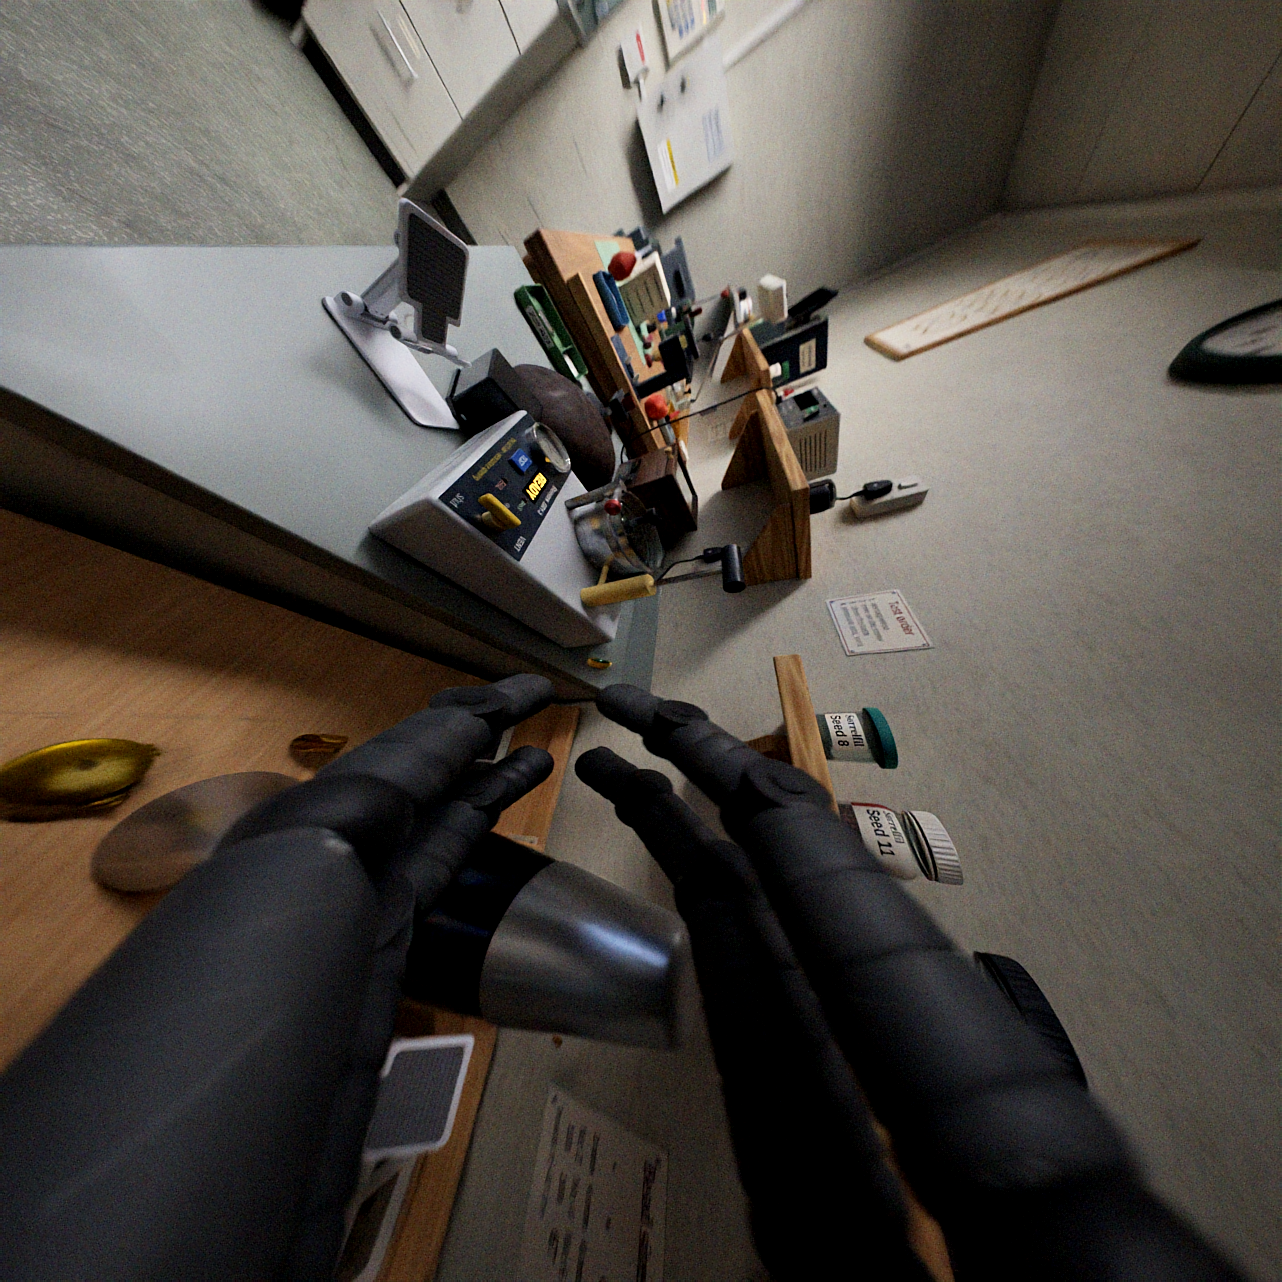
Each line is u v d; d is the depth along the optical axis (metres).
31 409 0.145
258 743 0.259
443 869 0.065
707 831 0.087
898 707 0.407
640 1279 0.239
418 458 0.307
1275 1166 0.186
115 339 0.166
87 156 0.694
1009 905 0.279
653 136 1.341
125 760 0.200
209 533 0.224
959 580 0.479
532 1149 0.300
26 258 0.148
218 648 0.250
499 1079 0.338
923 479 0.638
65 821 0.188
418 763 0.051
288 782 0.255
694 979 0.089
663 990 0.079
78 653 0.200
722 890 0.070
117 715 0.208
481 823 0.078
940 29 1.156
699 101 1.266
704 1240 0.239
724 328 1.914
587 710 0.609
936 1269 0.105
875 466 0.721
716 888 0.070
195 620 0.243
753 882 0.073
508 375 0.352
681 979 0.083
